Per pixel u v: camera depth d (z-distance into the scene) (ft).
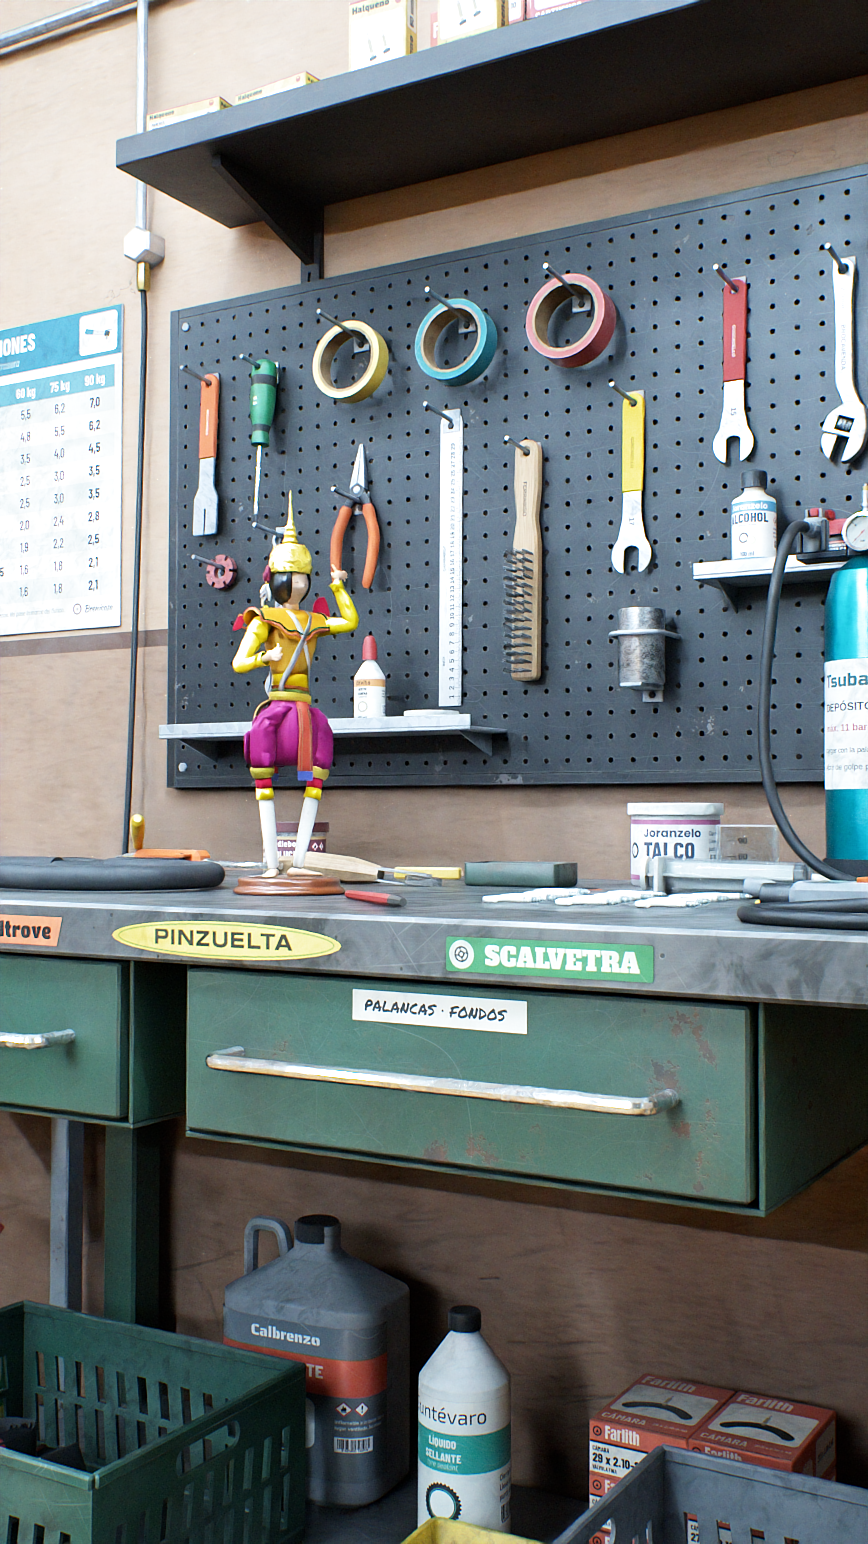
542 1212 5.379
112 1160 6.045
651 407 5.185
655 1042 2.977
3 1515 4.197
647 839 4.687
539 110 5.107
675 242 5.157
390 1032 3.287
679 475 5.127
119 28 6.545
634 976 2.974
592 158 5.388
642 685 4.975
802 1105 3.098
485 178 5.607
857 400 4.782
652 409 5.183
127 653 6.429
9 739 6.767
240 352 6.090
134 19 6.502
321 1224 5.287
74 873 4.183
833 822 4.282
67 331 6.635
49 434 6.674
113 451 6.481
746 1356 4.991
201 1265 6.144
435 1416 4.663
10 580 6.771
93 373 6.551
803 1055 3.108
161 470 6.360
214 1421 4.470
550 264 5.395
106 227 6.553
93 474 6.536
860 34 4.605
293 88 5.170
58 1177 6.219
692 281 5.122
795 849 4.076
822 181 4.905
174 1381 5.139
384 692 5.539
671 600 5.130
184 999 3.857
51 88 6.741
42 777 6.659
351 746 5.771
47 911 3.771
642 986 2.966
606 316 5.141
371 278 5.782
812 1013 3.166
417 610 5.638
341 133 5.284
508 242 5.484
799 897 3.351
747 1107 2.884
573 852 5.355
